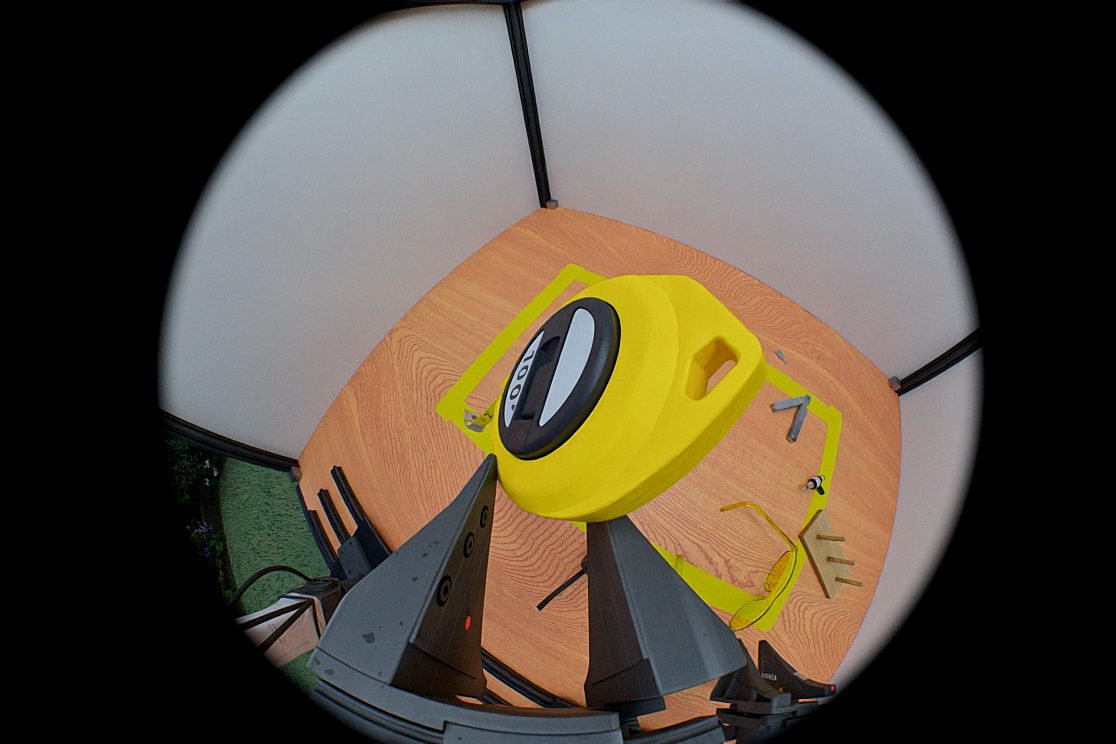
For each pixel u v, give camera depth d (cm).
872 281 24.0
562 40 20.2
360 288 37.8
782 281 42.5
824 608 15.5
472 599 5.4
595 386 6.0
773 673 7.9
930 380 17.9
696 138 30.2
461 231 51.9
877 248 19.3
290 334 27.5
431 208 41.4
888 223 14.4
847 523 21.4
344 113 14.0
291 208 17.3
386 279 42.3
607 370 6.1
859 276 26.1
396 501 31.9
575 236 58.2
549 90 33.4
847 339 37.1
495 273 53.8
